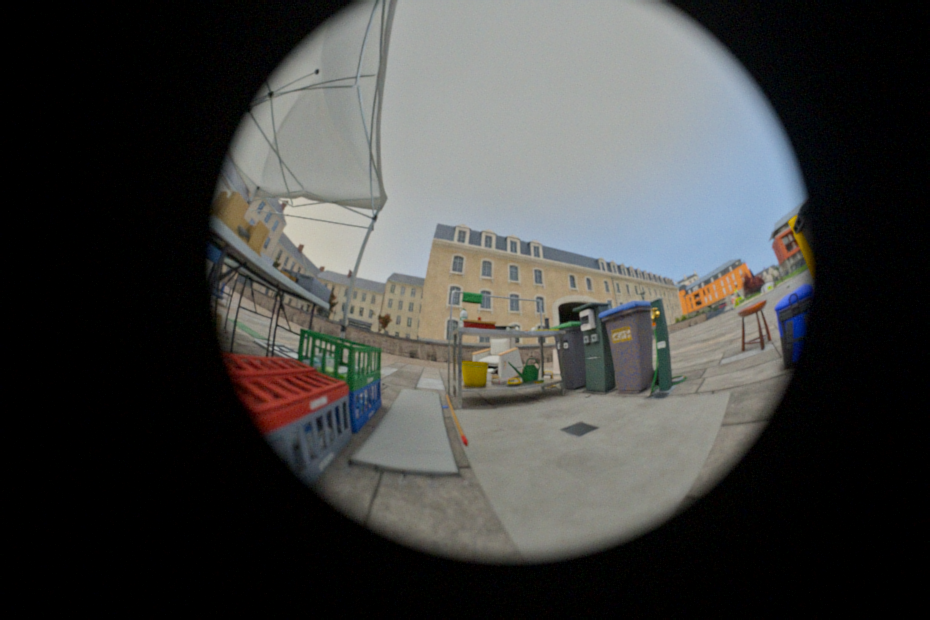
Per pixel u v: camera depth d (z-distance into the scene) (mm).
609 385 1541
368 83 679
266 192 984
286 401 132
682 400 646
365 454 296
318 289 868
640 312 1455
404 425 703
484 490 293
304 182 1256
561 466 429
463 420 1014
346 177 1479
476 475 383
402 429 644
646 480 190
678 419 466
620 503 140
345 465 186
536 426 928
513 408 1379
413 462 367
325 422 251
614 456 405
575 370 2005
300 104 650
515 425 966
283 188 1174
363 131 1039
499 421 1045
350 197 1712
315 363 523
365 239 1583
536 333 1907
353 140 1099
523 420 1061
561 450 569
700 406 454
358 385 616
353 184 1586
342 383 479
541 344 2376
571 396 1627
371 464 260
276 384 184
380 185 1544
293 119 697
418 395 1444
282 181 1057
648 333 1413
